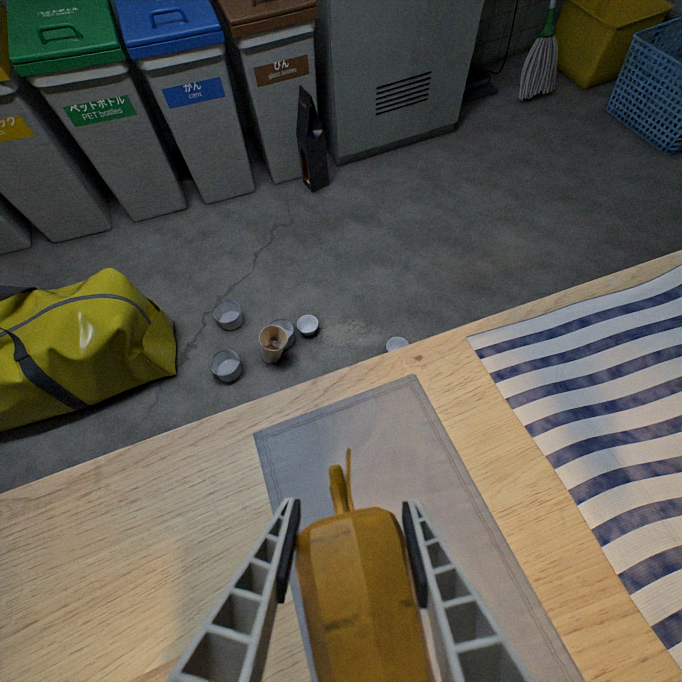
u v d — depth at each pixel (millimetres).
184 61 1365
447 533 356
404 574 109
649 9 1980
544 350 442
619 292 476
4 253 1714
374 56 1572
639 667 311
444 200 1746
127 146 1527
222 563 356
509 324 462
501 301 1453
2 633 345
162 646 331
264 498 380
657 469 376
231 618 97
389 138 1867
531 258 1548
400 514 365
